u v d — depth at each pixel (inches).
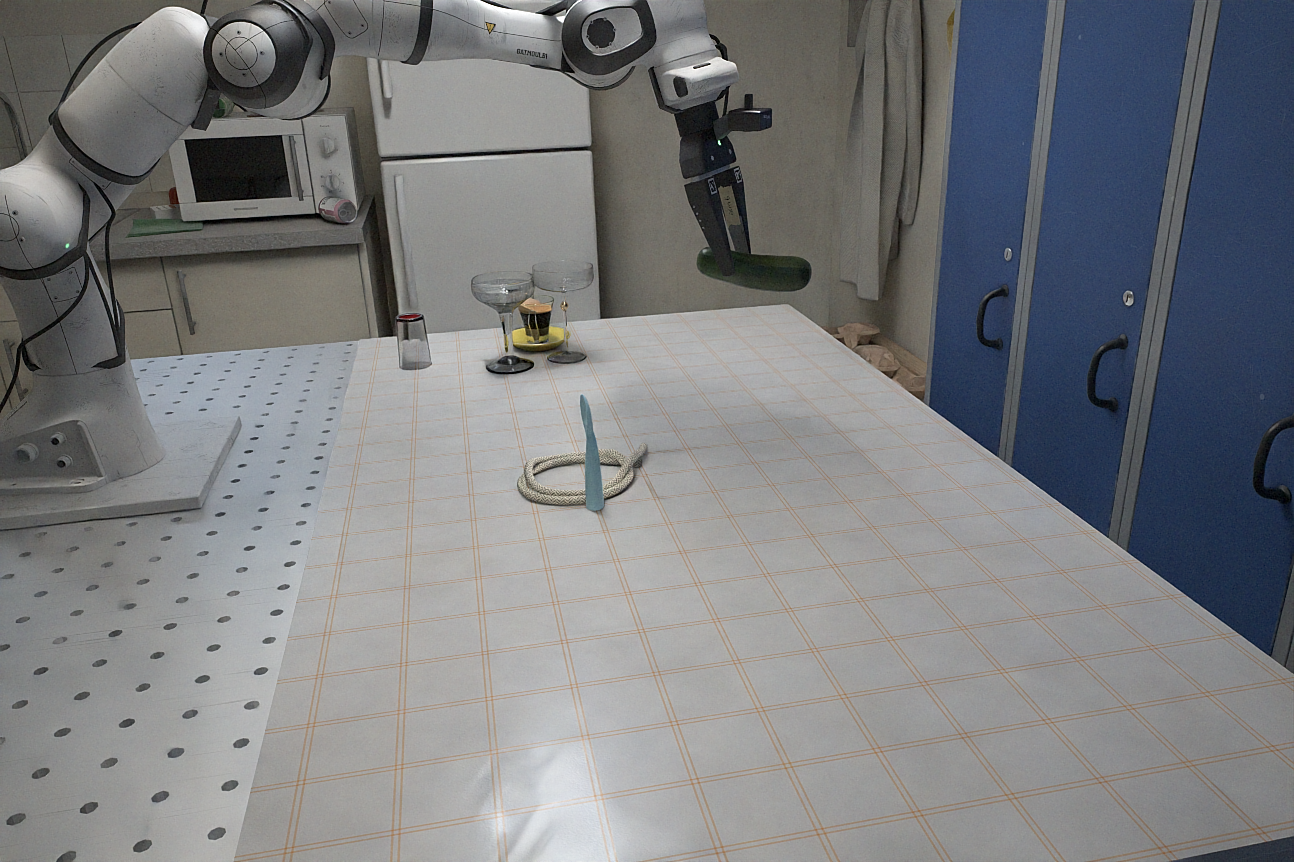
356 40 45.04
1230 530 46.39
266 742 31.57
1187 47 46.00
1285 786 28.45
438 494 48.52
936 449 51.87
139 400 50.93
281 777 30.04
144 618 38.76
